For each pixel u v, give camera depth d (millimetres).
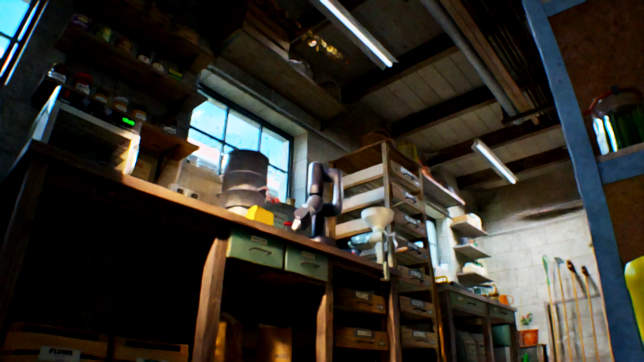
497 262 5670
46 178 1181
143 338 1781
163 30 2204
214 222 1638
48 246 1641
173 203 1482
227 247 1662
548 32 735
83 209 1547
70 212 1580
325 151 3440
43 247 1622
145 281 1877
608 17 781
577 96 1033
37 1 1995
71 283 1678
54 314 1581
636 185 684
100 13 2056
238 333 1756
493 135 4648
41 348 1069
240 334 1778
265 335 1861
